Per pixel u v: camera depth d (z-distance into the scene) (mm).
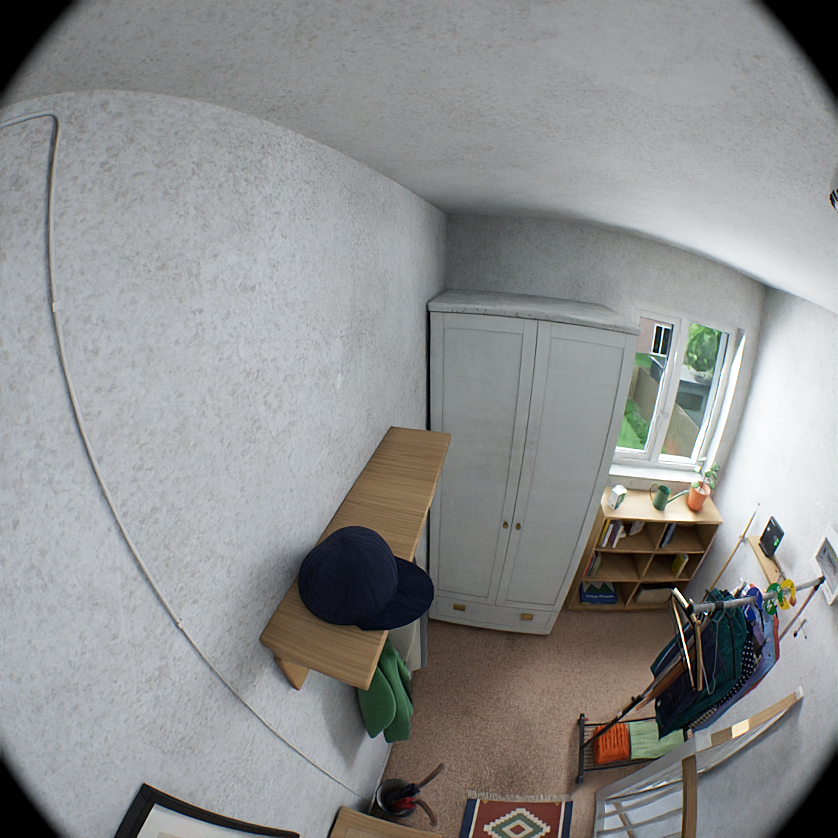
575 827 862
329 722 703
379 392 943
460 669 1962
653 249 1405
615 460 2088
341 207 593
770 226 330
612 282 1570
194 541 326
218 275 330
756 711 624
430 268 1422
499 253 1700
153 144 180
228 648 371
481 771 1324
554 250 1604
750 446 1410
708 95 125
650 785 892
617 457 2091
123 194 170
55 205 99
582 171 575
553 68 212
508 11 135
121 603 208
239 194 328
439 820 1067
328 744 690
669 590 1964
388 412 1039
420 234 1201
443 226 1633
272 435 482
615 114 270
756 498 1280
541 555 1768
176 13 64
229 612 382
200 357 324
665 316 1621
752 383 1403
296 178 434
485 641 2141
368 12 144
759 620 622
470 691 1812
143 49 78
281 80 232
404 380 1183
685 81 129
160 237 233
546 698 1689
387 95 316
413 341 1254
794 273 506
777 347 1095
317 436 623
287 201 428
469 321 1359
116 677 175
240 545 414
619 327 1166
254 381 429
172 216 240
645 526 2060
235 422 397
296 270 489
